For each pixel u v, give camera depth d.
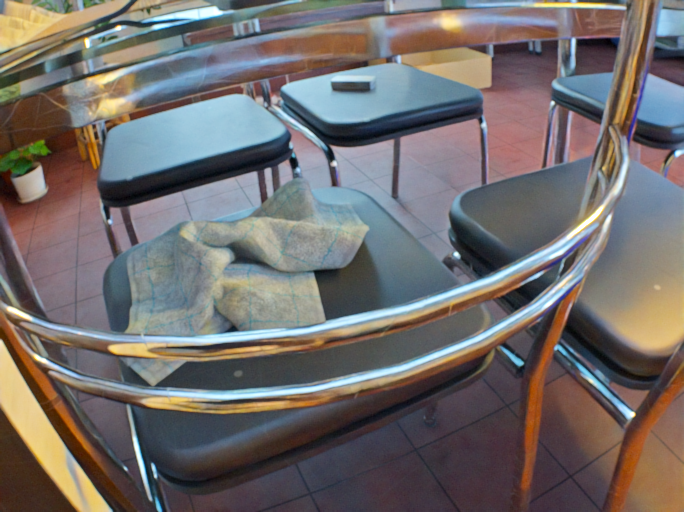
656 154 1.836
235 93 2.526
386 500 0.813
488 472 0.833
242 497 0.837
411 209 1.610
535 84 2.652
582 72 2.864
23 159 1.881
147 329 0.485
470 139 2.039
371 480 0.850
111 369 1.126
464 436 0.907
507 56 3.216
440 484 0.827
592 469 0.797
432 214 1.574
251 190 1.821
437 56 3.029
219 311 0.528
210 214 1.704
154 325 0.489
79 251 1.591
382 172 1.844
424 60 3.083
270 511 0.811
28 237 1.719
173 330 0.485
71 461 0.174
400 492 0.823
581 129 2.077
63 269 1.508
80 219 1.786
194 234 0.544
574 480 0.786
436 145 2.010
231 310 0.511
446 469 0.852
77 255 1.571
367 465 0.878
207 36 2.135
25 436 0.137
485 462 0.852
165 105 2.628
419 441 0.910
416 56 3.049
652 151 1.861
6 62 0.286
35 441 0.144
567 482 0.786
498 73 2.858
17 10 0.626
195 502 0.829
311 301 0.536
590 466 0.803
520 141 1.995
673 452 0.782
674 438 0.807
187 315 0.492
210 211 1.721
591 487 0.767
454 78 2.530
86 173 2.164
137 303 0.560
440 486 0.824
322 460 0.895
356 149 2.037
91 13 0.574
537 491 0.783
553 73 2.842
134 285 0.583
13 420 0.132
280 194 0.672
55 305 1.351
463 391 0.998
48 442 0.157
